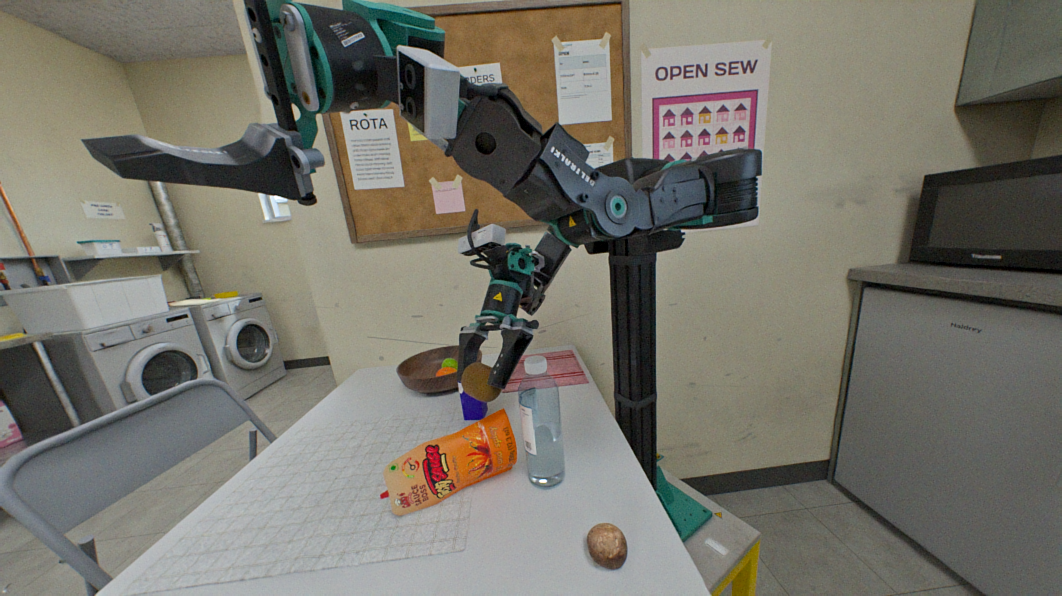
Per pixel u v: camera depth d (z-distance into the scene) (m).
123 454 0.772
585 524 0.440
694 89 0.969
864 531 1.130
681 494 0.779
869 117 1.024
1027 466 0.782
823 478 1.356
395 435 0.678
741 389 1.230
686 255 1.092
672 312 1.137
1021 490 0.796
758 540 0.676
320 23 0.186
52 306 1.771
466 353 0.504
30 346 1.638
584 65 0.921
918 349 0.974
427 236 1.022
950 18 0.971
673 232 0.536
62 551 0.627
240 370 2.662
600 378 1.180
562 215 0.336
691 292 1.124
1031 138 1.074
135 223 2.616
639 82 0.957
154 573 0.427
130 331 1.985
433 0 0.876
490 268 0.505
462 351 0.505
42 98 2.161
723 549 0.651
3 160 1.964
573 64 0.919
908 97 1.017
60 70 2.266
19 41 2.084
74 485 0.686
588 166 0.300
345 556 0.424
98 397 1.859
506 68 0.912
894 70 0.995
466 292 1.073
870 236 1.118
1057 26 0.828
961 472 0.905
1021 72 0.888
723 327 1.164
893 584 0.967
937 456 0.956
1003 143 1.071
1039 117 1.059
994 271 0.891
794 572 1.024
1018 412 0.787
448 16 0.874
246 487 0.572
